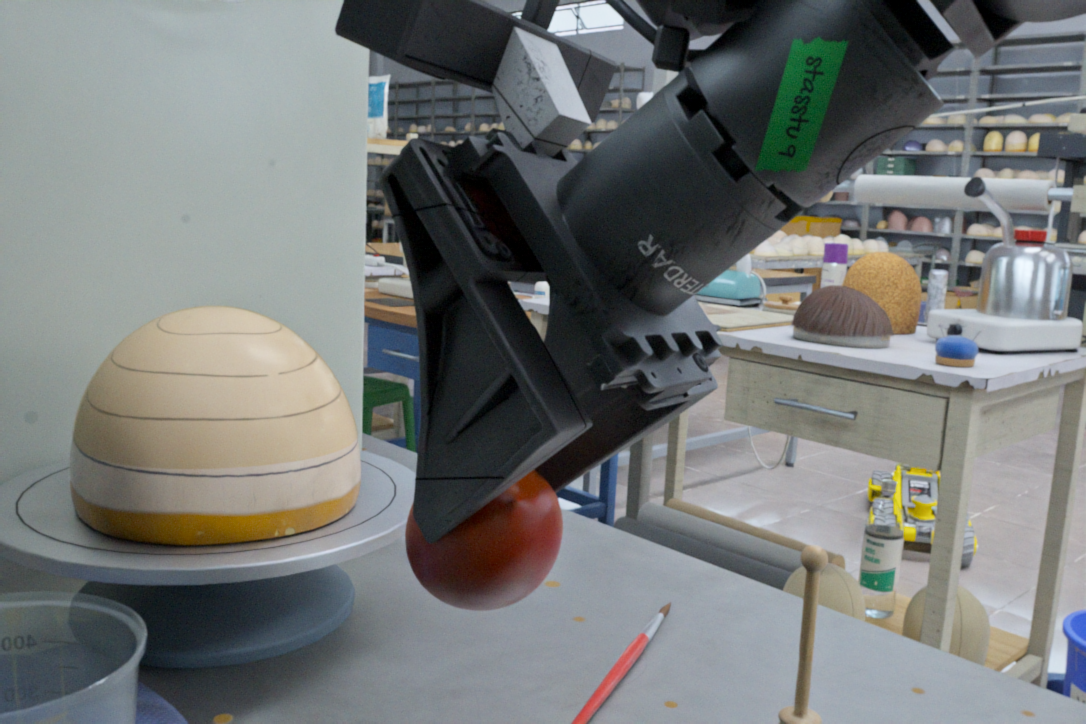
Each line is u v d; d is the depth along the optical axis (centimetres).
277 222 79.4
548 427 27.4
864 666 57.3
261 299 79.5
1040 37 924.2
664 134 28.2
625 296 30.1
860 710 52.2
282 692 51.3
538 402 27.5
